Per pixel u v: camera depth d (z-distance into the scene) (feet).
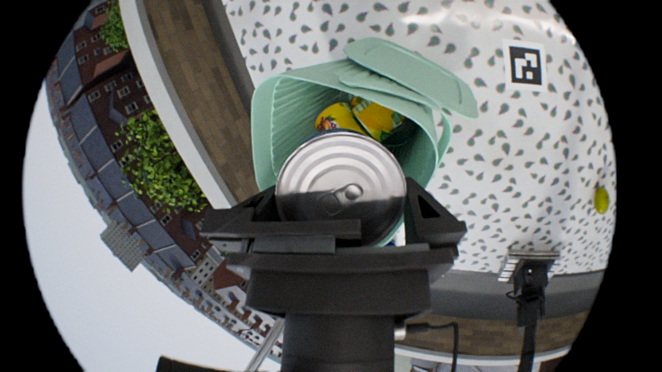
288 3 1.253
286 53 1.538
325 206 0.476
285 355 0.272
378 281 0.282
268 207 0.445
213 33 4.286
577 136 0.799
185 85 3.962
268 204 0.446
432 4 0.908
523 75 0.873
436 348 6.598
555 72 0.702
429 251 0.280
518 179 1.280
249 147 5.684
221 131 4.905
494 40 0.855
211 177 4.698
